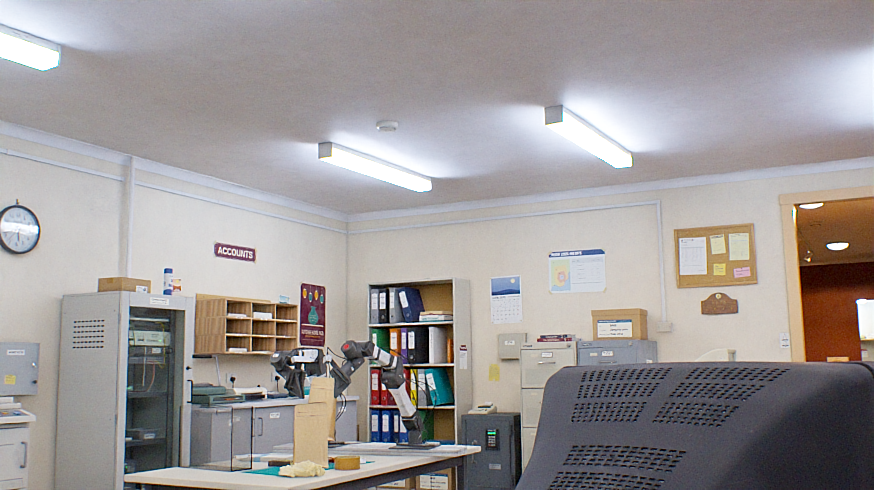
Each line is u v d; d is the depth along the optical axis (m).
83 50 3.952
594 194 7.263
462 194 7.449
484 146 5.819
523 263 7.499
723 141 5.754
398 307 7.701
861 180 6.302
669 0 3.493
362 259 8.293
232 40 3.867
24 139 5.229
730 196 6.739
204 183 6.641
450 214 7.900
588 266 7.216
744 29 3.805
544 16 3.647
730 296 6.645
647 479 0.860
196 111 4.932
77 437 5.148
